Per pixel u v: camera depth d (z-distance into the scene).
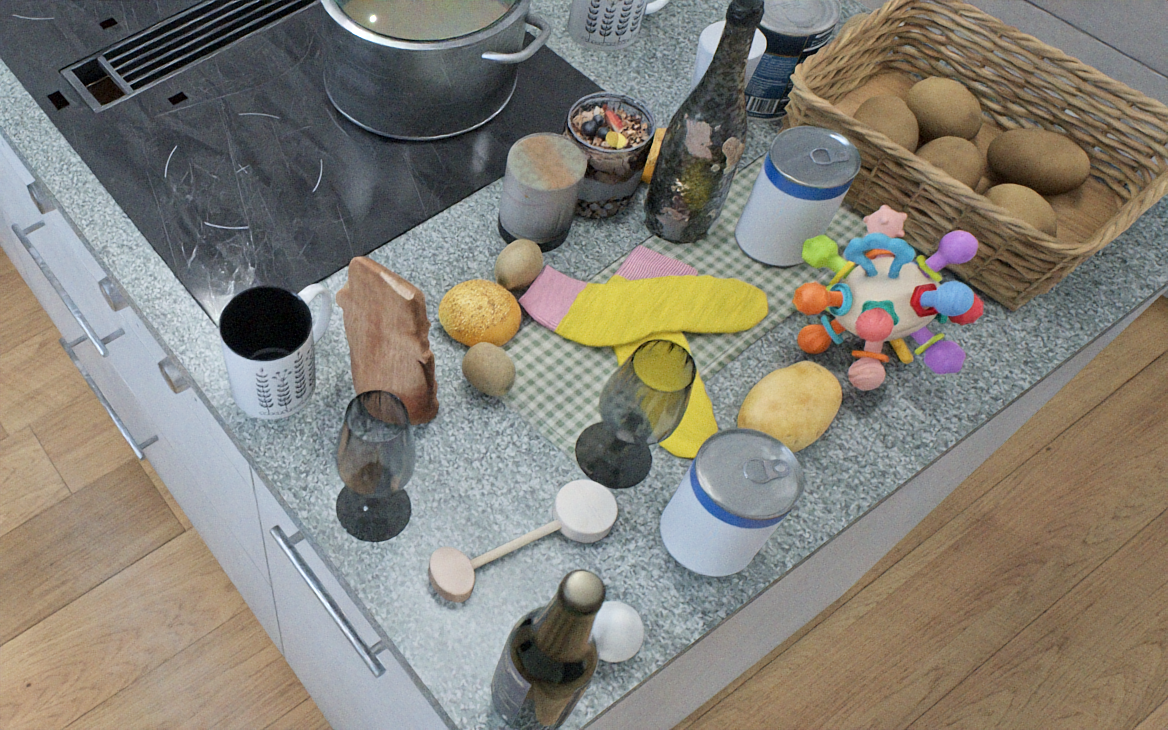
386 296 0.790
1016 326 0.945
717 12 1.206
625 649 0.775
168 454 1.616
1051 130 1.022
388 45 1.022
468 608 0.842
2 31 1.284
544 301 0.989
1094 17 1.821
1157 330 1.980
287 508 0.918
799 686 1.676
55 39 1.268
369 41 1.029
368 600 0.852
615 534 0.866
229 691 1.744
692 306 0.965
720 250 1.016
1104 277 0.966
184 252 1.066
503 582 0.851
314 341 0.978
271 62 1.214
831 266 0.910
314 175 1.110
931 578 1.755
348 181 1.102
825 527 0.855
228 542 1.544
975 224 0.926
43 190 1.174
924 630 1.709
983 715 1.630
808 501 0.869
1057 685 1.646
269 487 0.938
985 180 1.028
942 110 1.027
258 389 0.912
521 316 0.994
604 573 0.849
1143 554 1.749
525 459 0.911
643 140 0.998
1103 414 1.894
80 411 2.073
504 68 1.080
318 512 0.899
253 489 1.171
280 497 0.919
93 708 1.748
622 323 0.958
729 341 0.958
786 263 0.990
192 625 1.813
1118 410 1.896
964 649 1.687
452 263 1.036
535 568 0.856
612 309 0.967
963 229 0.934
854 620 1.727
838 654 1.699
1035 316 0.949
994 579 1.745
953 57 1.063
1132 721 1.608
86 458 2.013
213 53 1.231
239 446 0.960
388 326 0.825
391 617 0.843
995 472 1.849
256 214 1.087
